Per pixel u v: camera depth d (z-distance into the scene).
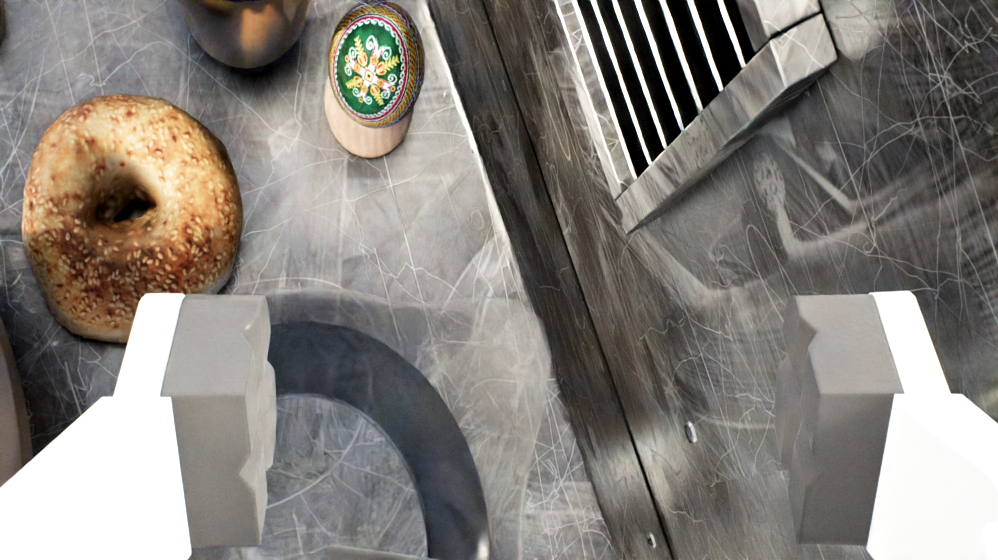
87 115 0.598
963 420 0.142
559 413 0.650
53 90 0.629
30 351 0.613
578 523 0.645
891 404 0.147
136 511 0.144
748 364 0.510
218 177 0.607
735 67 0.437
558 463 0.647
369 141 0.639
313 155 0.645
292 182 0.642
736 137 0.420
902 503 0.148
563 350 0.777
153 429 0.143
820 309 0.156
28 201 0.592
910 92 0.349
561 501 0.645
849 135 0.386
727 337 0.522
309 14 0.654
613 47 0.497
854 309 0.156
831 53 0.377
